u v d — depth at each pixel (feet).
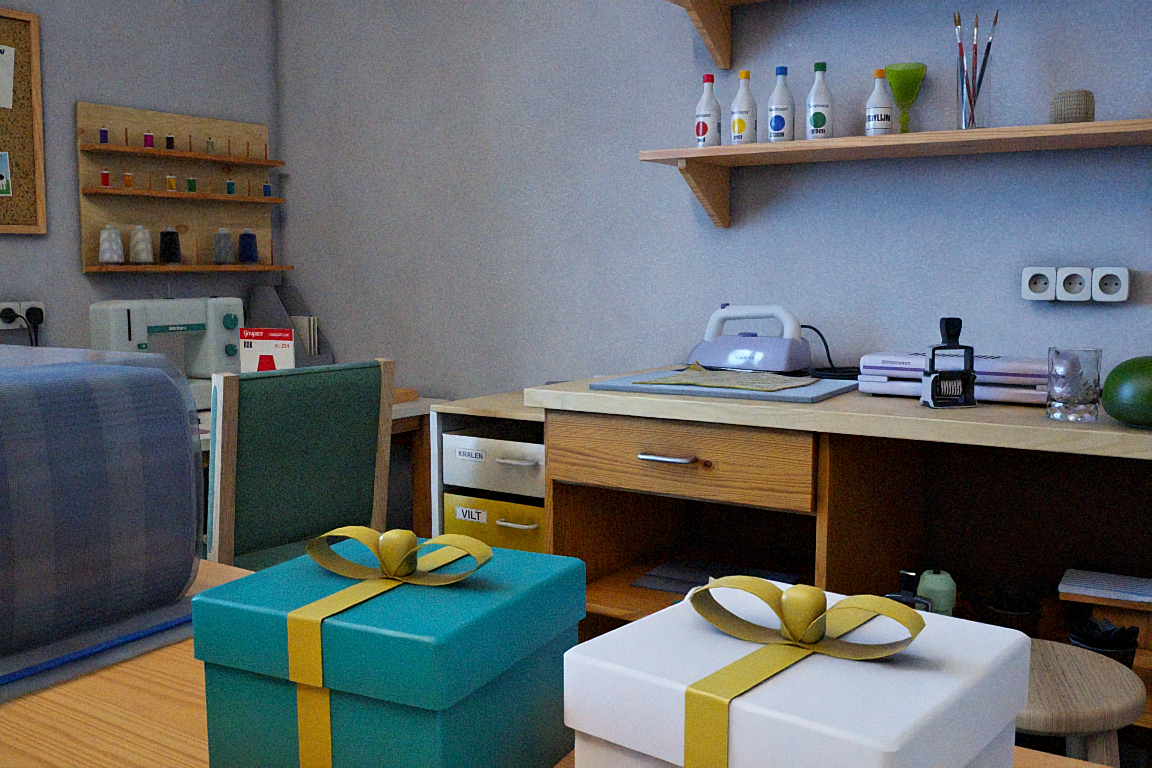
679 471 6.319
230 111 10.325
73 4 8.929
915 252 7.402
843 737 1.134
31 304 8.655
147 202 9.573
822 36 7.630
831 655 1.365
